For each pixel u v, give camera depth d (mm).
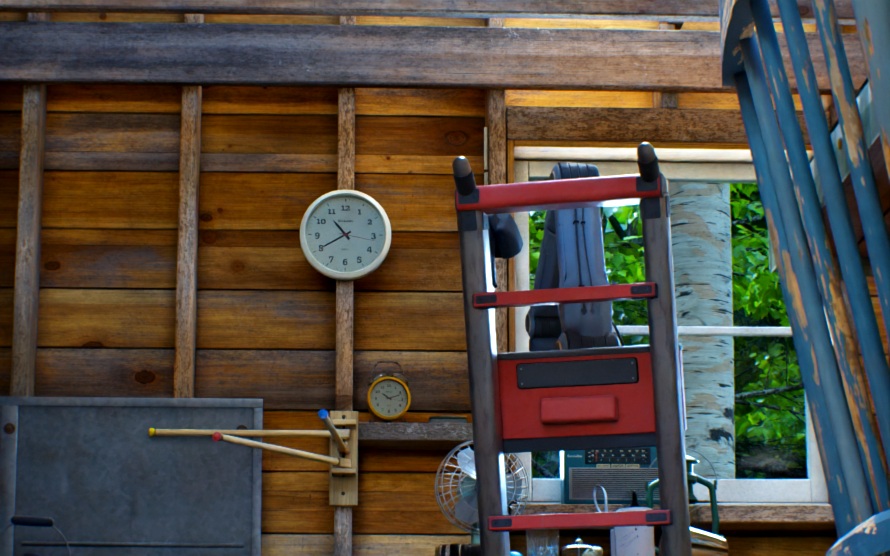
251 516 5538
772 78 1476
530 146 5819
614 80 5817
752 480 5764
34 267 5727
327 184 5923
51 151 5910
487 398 4680
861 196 1311
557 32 5840
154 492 5541
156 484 5545
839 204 1380
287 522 5717
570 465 5642
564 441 4719
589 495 5625
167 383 5785
